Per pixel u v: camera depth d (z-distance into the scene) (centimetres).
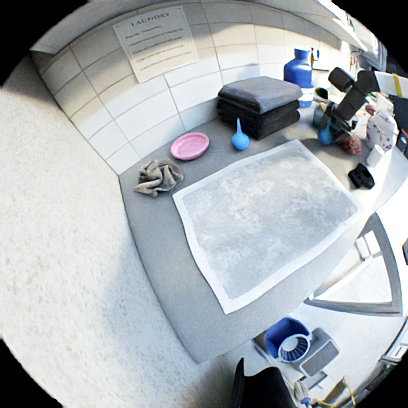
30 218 8.8
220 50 31.0
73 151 24.4
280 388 12.3
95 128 33.0
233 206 33.2
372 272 73.2
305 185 31.7
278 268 25.1
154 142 49.5
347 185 29.2
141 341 15.0
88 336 8.6
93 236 20.9
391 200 21.5
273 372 20.1
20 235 6.5
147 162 48.5
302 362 48.9
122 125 38.0
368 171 27.1
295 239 26.9
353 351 43.7
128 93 31.2
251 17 19.1
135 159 50.1
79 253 15.6
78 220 18.8
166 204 38.0
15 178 6.8
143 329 17.5
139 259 32.4
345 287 78.9
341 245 23.8
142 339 15.5
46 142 14.5
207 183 37.4
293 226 28.1
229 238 30.1
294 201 30.6
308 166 33.7
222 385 17.9
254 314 22.7
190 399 9.9
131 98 32.9
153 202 39.3
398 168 99.3
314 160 34.3
